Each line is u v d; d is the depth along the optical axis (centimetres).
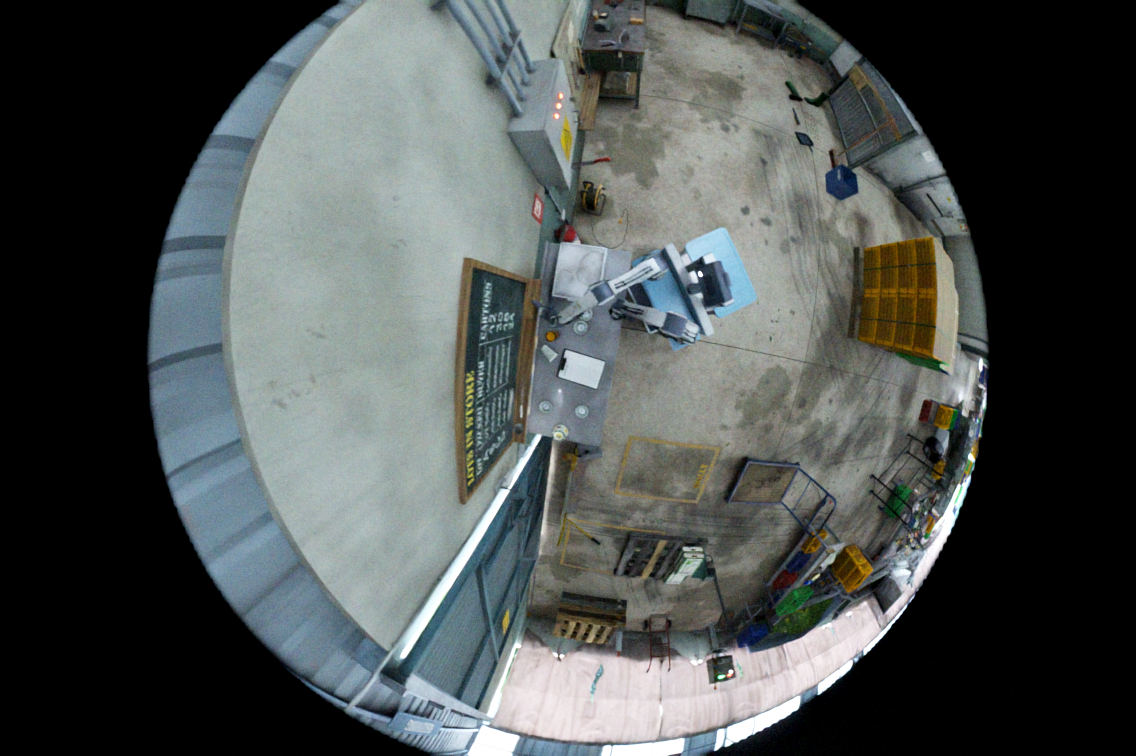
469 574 95.1
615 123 221.3
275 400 27.2
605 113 220.2
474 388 104.4
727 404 254.7
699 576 264.9
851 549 227.1
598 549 318.5
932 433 165.1
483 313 102.1
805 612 198.9
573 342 183.9
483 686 118.8
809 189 189.7
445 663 67.1
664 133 214.4
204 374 16.1
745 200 213.0
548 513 319.4
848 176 151.9
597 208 244.6
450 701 50.1
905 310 126.3
